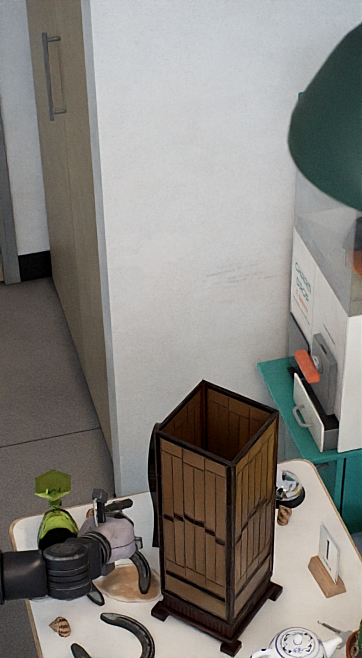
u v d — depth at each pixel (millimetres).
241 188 2820
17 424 3792
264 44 2622
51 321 4166
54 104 3506
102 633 2274
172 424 2074
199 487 2046
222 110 2690
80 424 3784
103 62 2556
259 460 2060
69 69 3124
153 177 2746
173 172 2751
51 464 3659
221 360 3105
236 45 2608
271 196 2853
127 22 2518
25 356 4033
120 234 2813
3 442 3735
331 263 2656
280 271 2986
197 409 2137
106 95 2602
